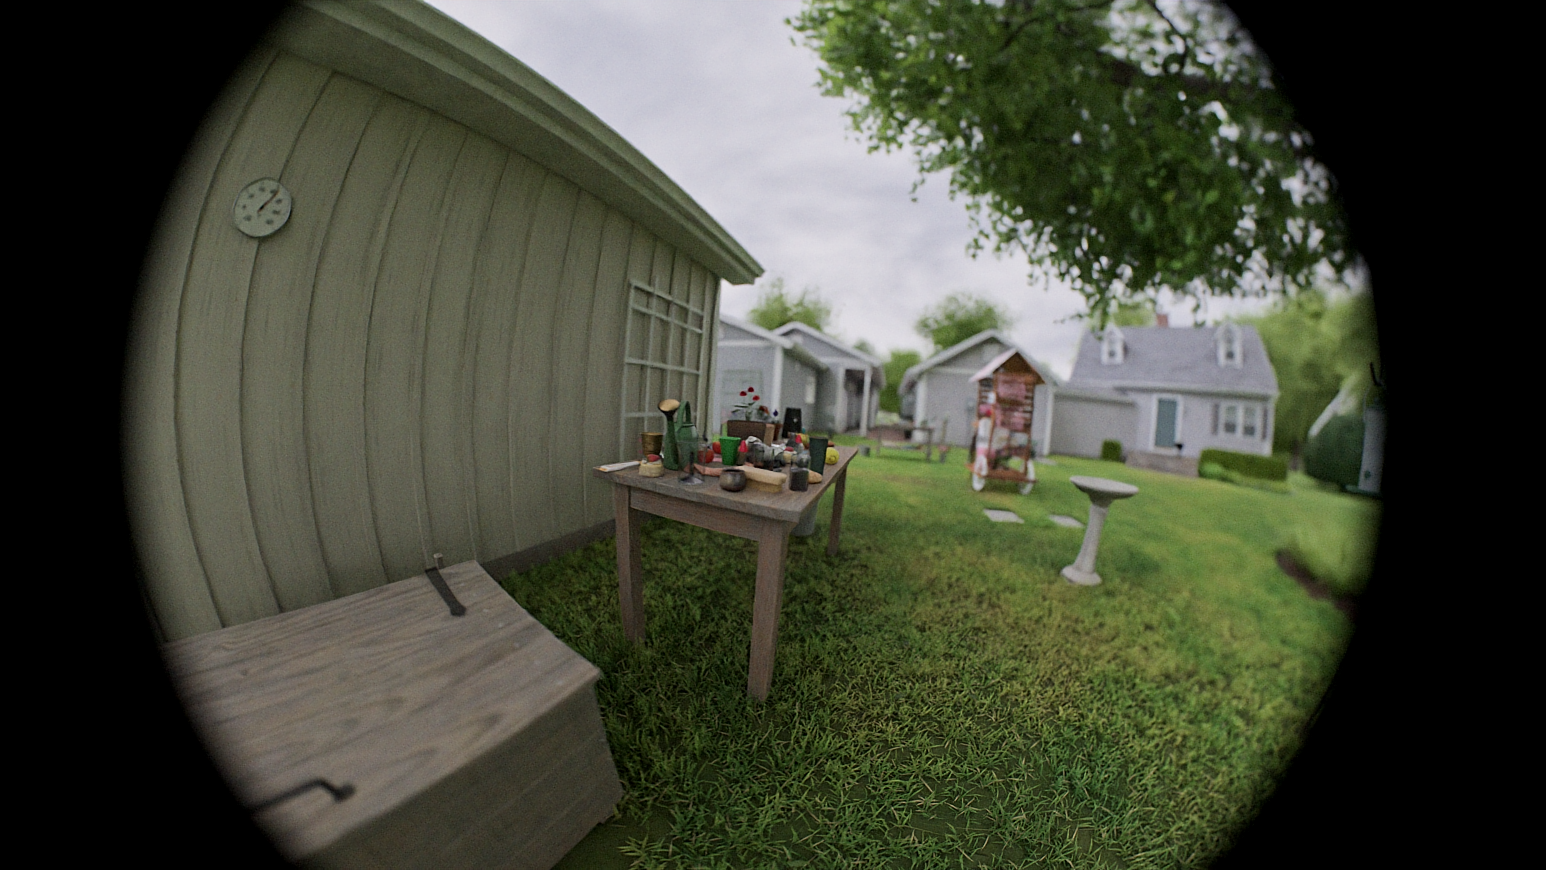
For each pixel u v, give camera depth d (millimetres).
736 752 697
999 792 443
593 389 1920
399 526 902
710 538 2292
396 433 897
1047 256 3473
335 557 622
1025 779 443
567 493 1791
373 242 660
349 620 288
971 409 9525
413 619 381
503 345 1336
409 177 701
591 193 1616
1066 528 2357
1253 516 1522
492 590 555
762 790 557
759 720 819
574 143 1155
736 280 3184
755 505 804
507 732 273
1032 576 1566
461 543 1177
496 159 1028
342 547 656
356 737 136
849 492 3723
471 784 206
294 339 465
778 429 2204
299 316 462
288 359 455
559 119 1010
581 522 1898
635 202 1752
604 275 1861
